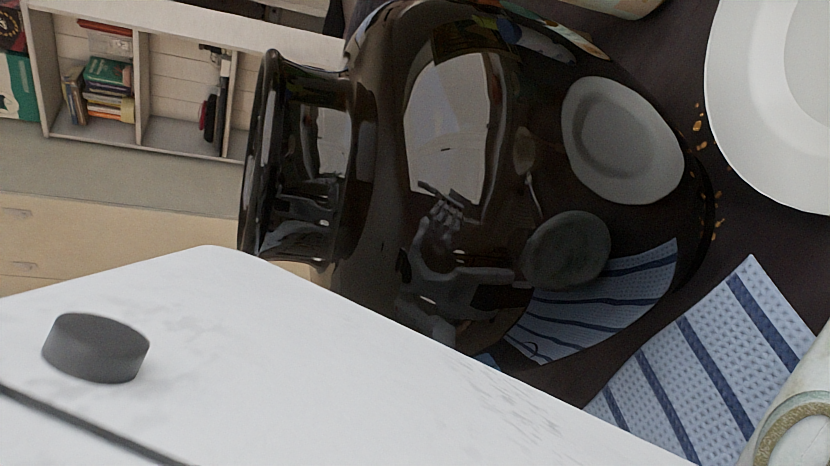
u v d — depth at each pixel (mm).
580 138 278
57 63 2352
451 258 266
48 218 2249
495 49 277
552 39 300
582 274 290
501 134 263
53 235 2320
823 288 311
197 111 2626
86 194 2243
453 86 266
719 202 383
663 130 326
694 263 389
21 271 2452
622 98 306
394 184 267
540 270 278
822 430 199
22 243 2331
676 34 439
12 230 2271
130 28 2070
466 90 266
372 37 310
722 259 376
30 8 1993
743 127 350
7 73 2158
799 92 332
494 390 58
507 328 292
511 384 65
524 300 283
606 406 465
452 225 262
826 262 311
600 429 64
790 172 317
